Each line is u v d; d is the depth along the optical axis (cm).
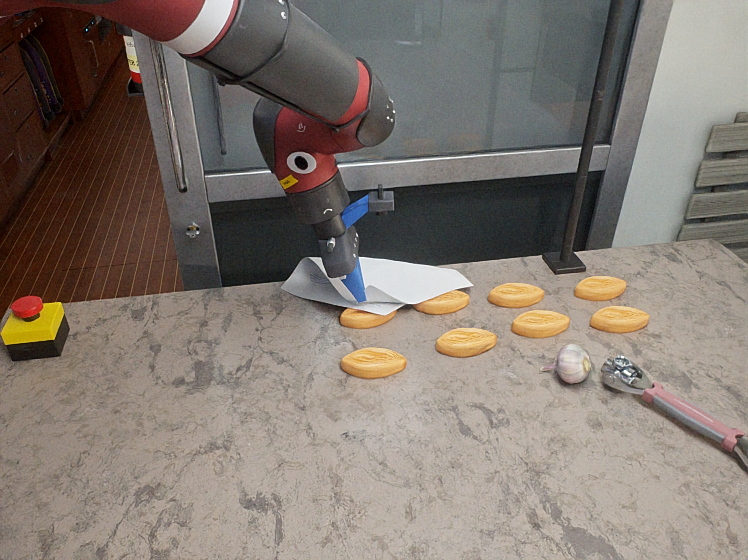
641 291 106.7
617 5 88.4
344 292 101.7
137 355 92.6
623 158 127.4
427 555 65.6
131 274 266.0
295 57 57.6
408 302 99.5
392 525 68.6
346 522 69.0
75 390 86.4
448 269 108.4
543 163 124.5
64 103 413.4
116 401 84.6
